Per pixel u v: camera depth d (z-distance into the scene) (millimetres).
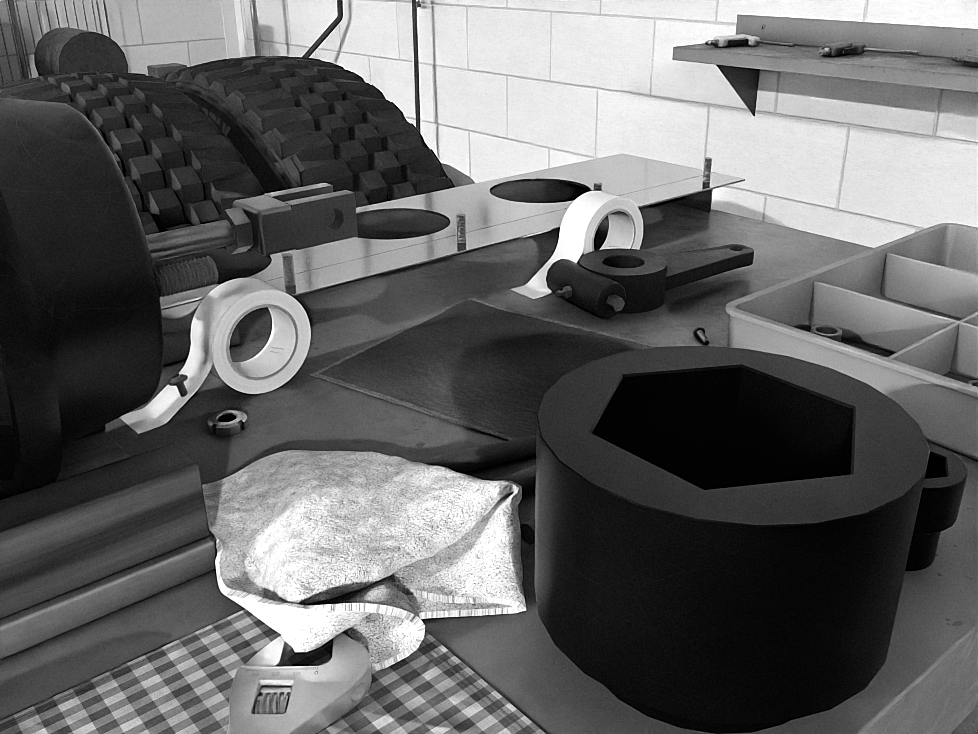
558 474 372
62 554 452
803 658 354
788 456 443
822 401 420
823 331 761
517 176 1121
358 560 462
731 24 2359
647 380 444
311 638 424
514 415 663
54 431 426
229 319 666
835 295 773
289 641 427
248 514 537
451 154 3391
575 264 864
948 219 2073
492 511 517
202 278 484
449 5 3173
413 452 620
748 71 2306
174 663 439
